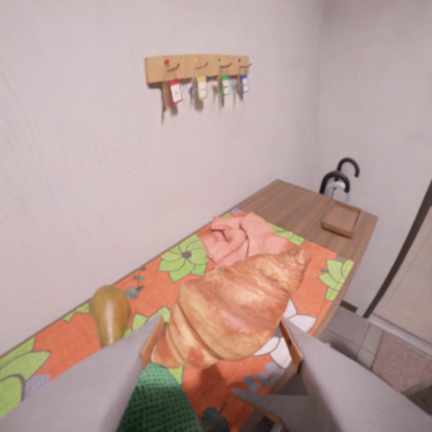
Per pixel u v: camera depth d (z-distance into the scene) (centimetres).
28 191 27.2
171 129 44.0
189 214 56.4
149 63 33.4
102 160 35.7
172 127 44.0
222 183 61.6
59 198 31.7
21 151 24.8
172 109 42.3
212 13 38.3
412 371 89.8
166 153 45.3
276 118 70.0
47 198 30.0
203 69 41.0
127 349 9.9
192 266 48.2
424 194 73.9
